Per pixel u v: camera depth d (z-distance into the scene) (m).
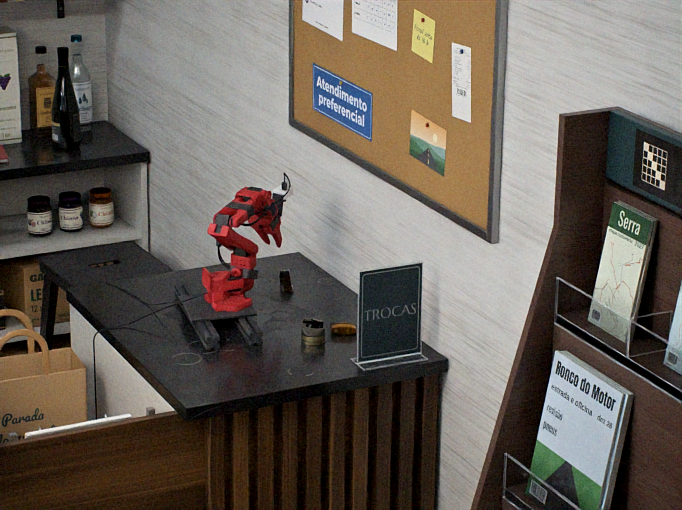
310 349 4.023
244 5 4.703
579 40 3.367
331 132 4.323
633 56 3.224
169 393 3.808
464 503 4.017
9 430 4.066
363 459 3.991
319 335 4.039
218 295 4.134
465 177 3.787
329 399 3.913
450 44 3.765
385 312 3.931
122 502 3.786
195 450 3.825
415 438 4.064
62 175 5.750
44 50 5.512
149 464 3.787
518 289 3.685
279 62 4.560
